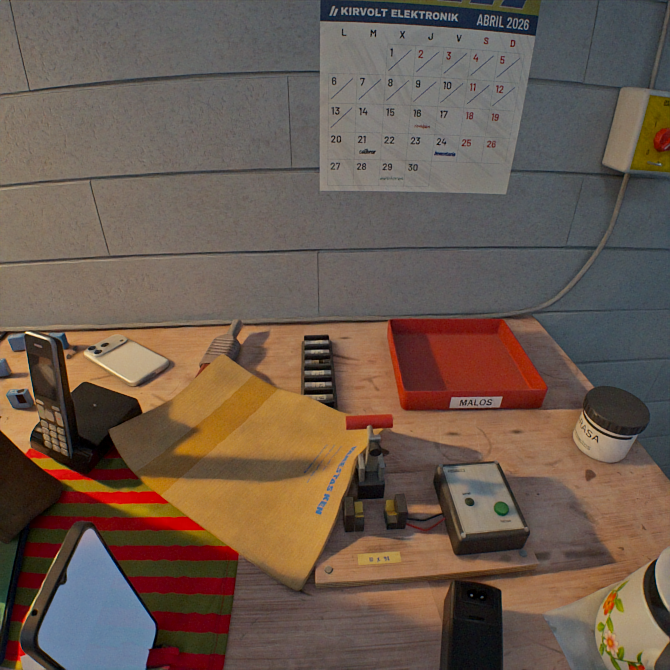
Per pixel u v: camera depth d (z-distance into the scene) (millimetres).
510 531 367
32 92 536
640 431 448
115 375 620
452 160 623
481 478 418
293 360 661
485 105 581
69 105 549
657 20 518
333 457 467
